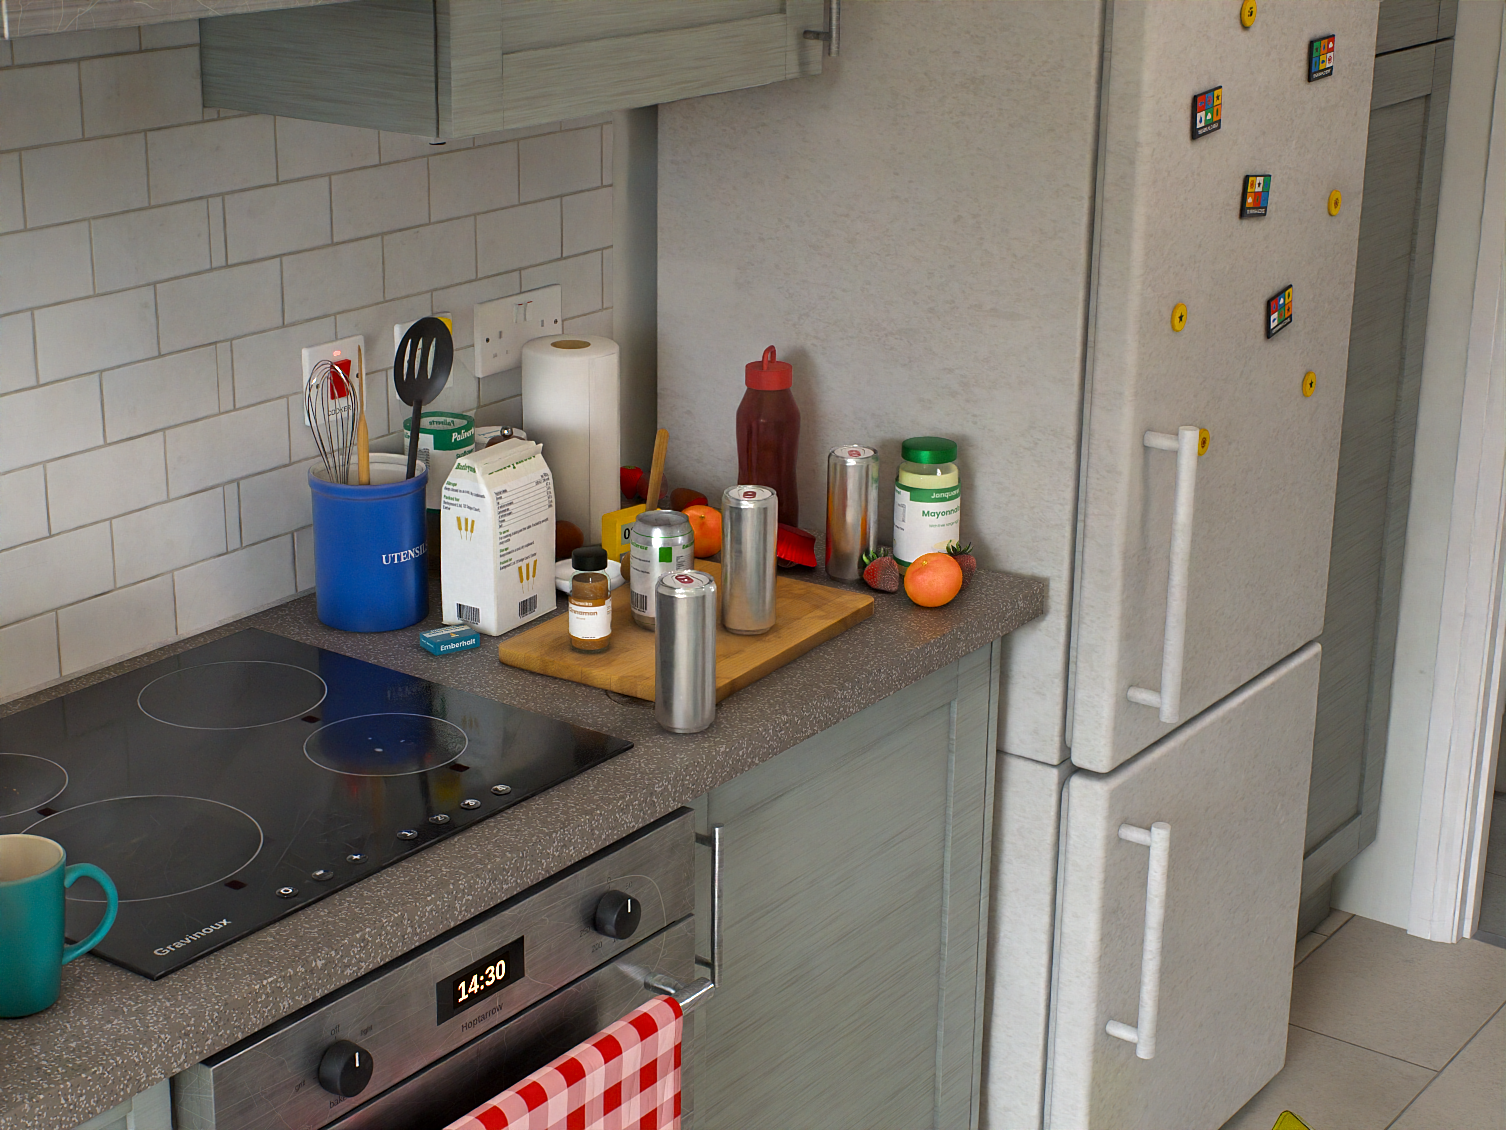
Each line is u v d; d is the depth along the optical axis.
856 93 2.837
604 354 2.856
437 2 2.284
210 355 2.571
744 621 2.581
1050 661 2.871
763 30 2.668
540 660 2.525
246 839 2.137
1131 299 2.696
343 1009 1.988
